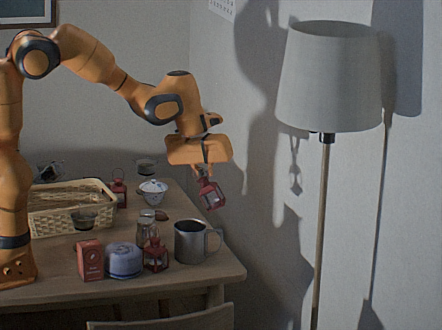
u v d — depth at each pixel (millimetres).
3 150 2172
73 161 3495
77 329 3227
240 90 3051
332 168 2395
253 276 3024
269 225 2854
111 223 2630
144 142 3613
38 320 3253
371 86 1956
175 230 2438
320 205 2093
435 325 1915
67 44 2165
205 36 3396
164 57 3569
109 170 3572
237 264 2465
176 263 2440
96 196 2789
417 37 1962
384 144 2120
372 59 1952
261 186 2905
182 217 2772
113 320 3334
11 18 3239
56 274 2292
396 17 2045
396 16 2044
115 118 3535
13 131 2153
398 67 2045
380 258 2154
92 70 2205
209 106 3387
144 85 2414
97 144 3525
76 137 3479
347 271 2330
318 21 2100
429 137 1929
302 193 2591
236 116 3102
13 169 2100
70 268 2339
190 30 3581
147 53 3533
